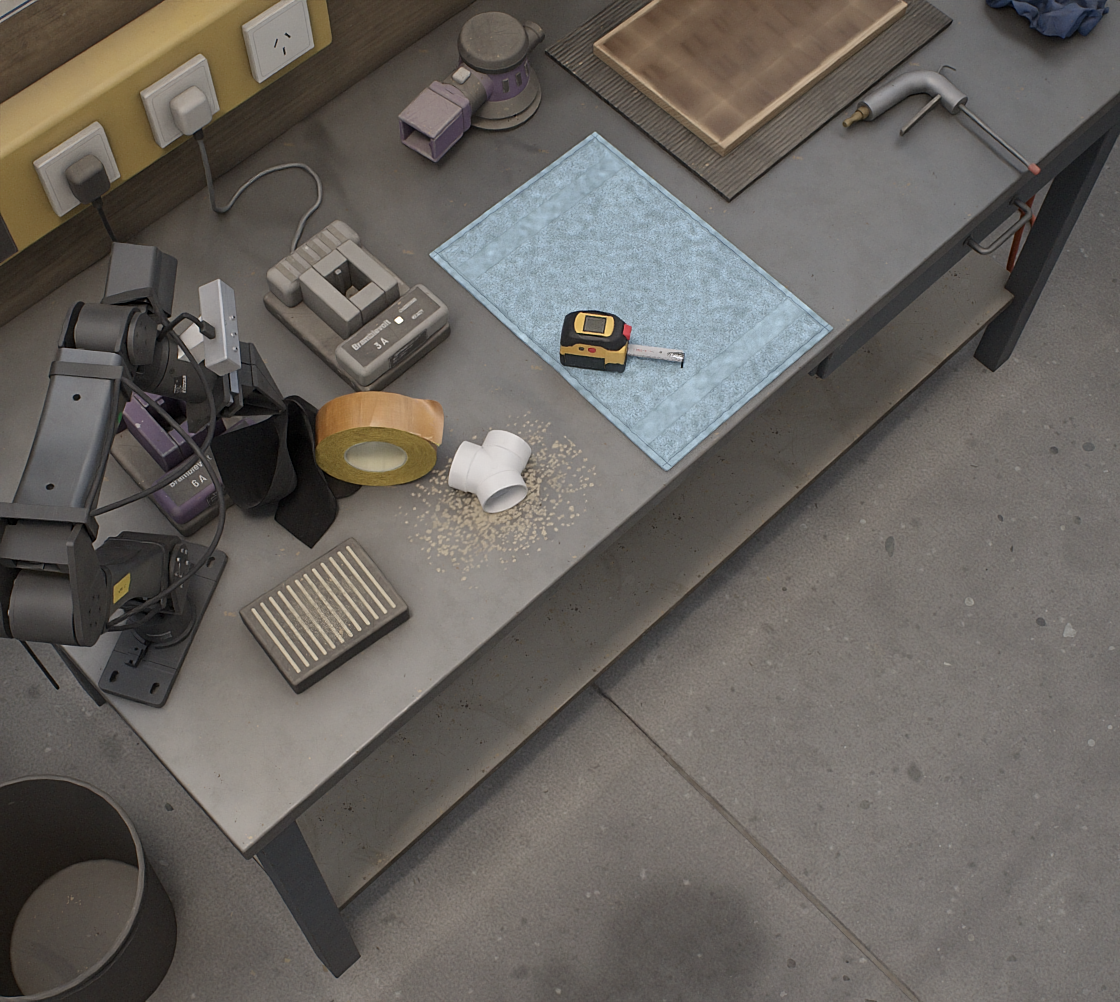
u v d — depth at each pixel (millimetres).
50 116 1662
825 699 2672
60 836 2409
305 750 1680
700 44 2099
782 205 2017
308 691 1710
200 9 1732
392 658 1729
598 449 1852
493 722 2407
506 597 1764
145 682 1701
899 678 2691
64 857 2479
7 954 2438
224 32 1757
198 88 1752
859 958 2478
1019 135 2076
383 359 1835
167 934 2390
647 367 1899
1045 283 2768
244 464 1766
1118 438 2912
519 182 2027
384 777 2365
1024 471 2877
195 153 1956
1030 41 2150
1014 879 2539
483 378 1893
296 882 1956
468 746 2389
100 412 1388
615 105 2077
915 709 2666
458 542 1794
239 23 1764
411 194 2016
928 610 2749
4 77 1653
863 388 2687
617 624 2484
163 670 1707
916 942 2491
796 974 2465
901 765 2621
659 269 1964
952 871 2543
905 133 2074
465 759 2380
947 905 2518
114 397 1383
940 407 2936
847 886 2529
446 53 2123
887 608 2750
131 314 1433
